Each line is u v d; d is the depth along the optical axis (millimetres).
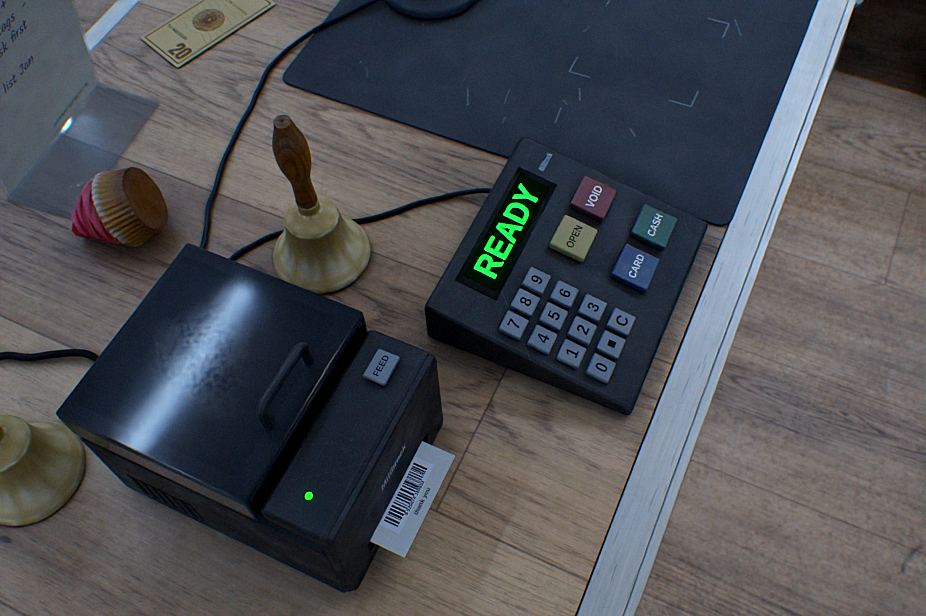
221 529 606
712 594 1386
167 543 622
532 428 655
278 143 616
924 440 1503
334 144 813
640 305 683
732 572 1402
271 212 774
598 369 647
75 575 613
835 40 853
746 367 1589
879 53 1985
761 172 773
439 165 794
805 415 1536
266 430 527
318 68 862
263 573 608
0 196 797
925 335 1607
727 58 843
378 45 875
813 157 1836
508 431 655
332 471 524
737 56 844
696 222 726
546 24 880
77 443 659
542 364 650
